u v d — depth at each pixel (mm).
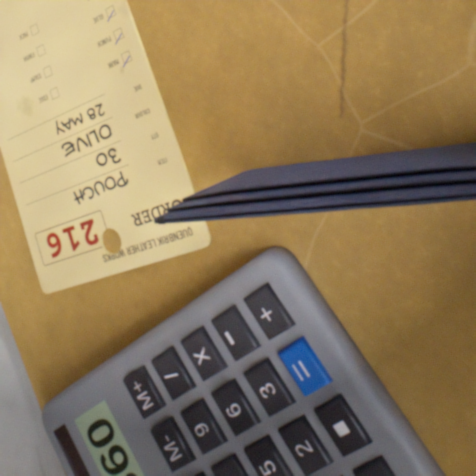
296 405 229
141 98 281
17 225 320
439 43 220
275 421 233
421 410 220
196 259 267
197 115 268
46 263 308
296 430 227
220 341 245
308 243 242
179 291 271
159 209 275
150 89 279
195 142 268
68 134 303
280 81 249
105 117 291
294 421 228
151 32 281
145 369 259
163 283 275
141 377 258
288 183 190
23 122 318
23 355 317
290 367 229
